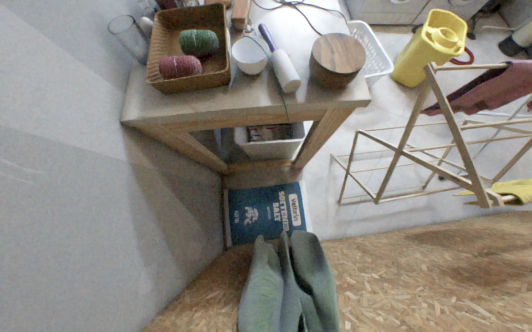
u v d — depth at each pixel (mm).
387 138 1340
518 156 680
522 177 1251
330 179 1251
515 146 1327
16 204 202
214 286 600
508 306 323
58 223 248
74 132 285
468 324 300
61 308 235
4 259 185
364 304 417
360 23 1330
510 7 1695
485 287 398
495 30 1719
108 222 337
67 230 260
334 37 367
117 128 382
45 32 244
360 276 571
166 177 569
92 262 293
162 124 434
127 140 410
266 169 1270
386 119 1386
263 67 390
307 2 498
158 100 401
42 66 240
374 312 382
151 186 488
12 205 198
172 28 456
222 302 492
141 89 410
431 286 446
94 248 301
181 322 406
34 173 225
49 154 245
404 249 762
